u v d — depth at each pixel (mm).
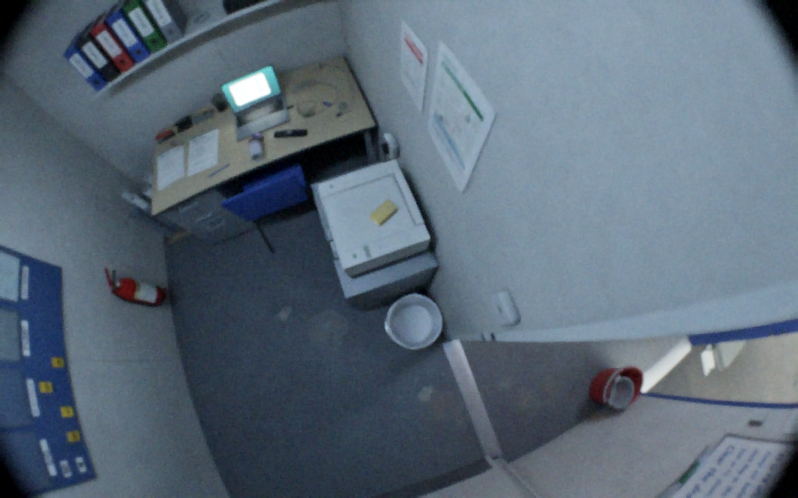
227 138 1497
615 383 1509
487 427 1715
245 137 1479
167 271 2018
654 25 146
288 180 1369
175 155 1479
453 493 1325
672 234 222
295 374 1824
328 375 1826
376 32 913
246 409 1742
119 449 904
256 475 1598
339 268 1312
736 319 154
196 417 1690
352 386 1807
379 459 1663
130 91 1174
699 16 101
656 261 253
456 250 1012
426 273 1399
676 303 233
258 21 1229
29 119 711
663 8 127
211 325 1905
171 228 2046
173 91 1362
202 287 1985
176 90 1369
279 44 1433
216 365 1824
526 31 306
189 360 1825
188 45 1148
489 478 1348
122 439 962
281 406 1758
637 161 240
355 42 1298
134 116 1341
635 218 269
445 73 574
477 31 405
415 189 1278
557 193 400
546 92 333
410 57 717
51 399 629
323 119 1515
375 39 962
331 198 1191
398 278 1299
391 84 1013
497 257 699
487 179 608
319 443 1690
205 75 1389
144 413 1225
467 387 1797
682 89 154
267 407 1753
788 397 1406
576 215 374
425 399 1782
